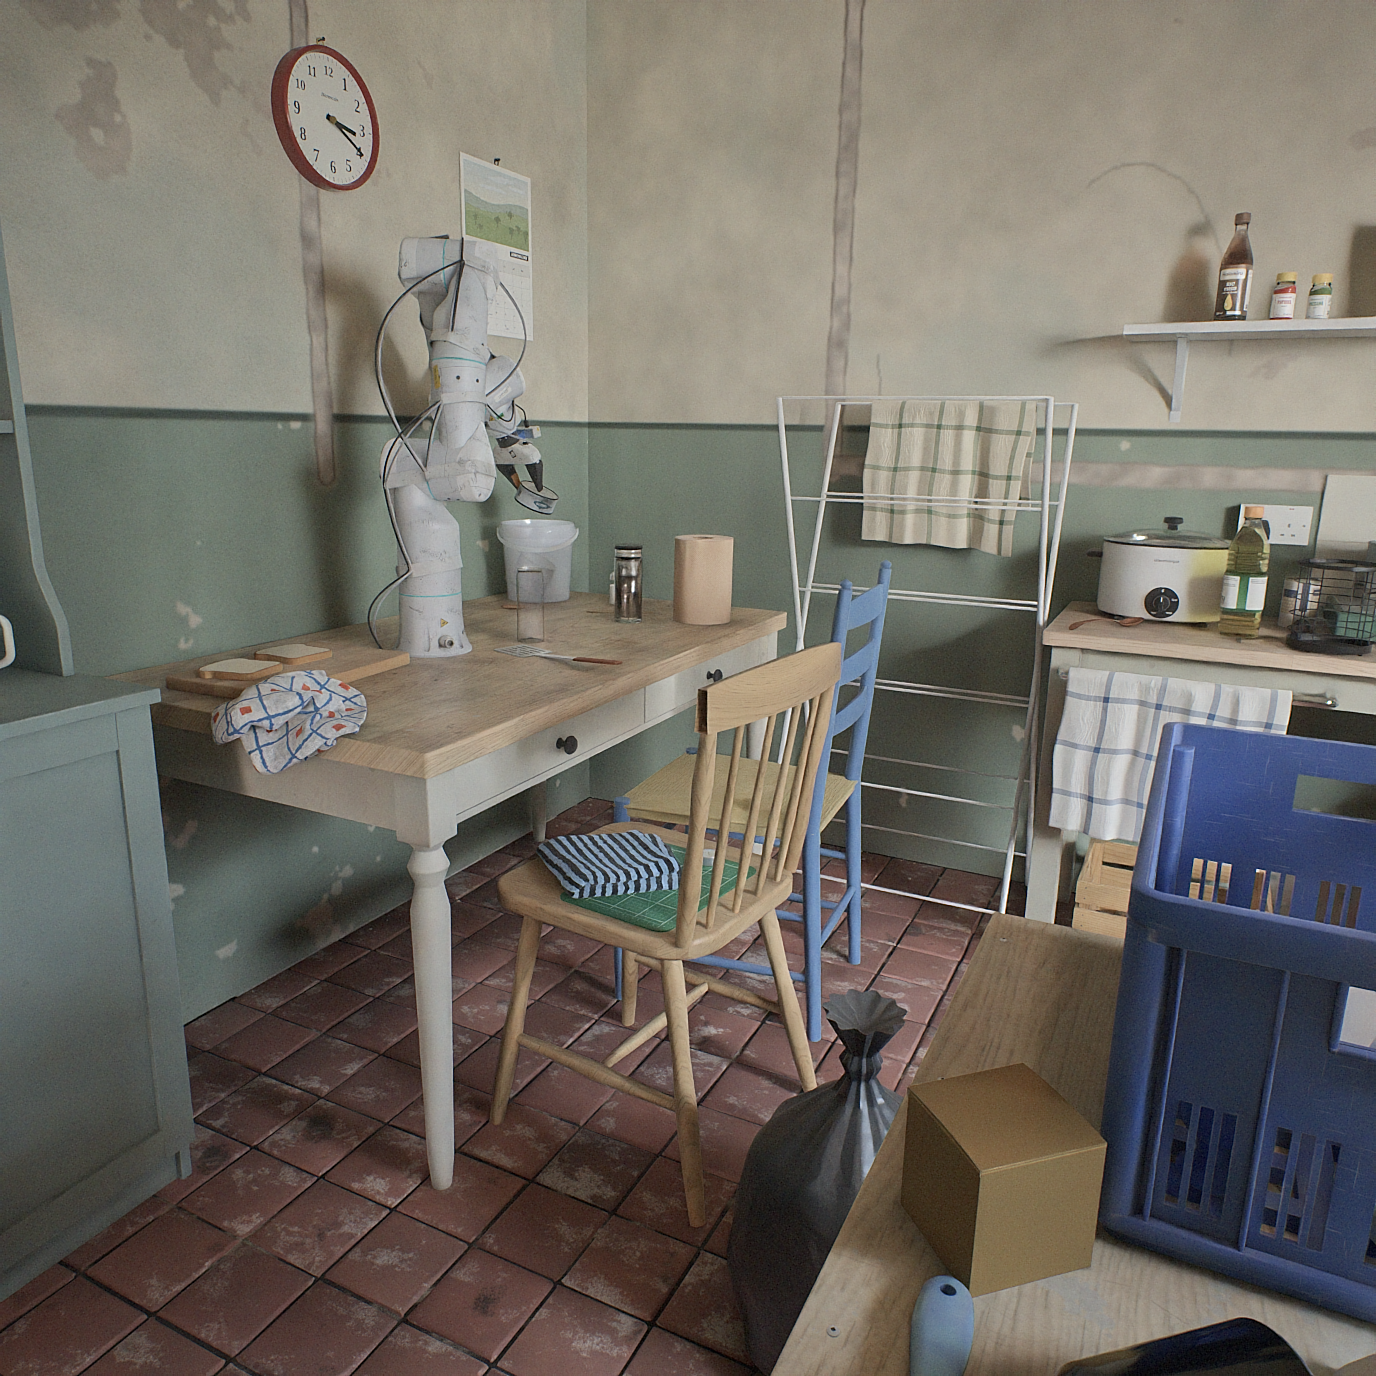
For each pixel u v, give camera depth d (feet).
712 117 9.393
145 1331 4.649
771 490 9.853
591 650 7.109
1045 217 8.337
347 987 7.562
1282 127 7.526
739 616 8.531
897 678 9.664
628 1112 6.200
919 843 9.892
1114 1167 1.939
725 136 9.374
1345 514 7.803
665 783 7.506
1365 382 7.606
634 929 5.281
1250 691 6.699
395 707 5.575
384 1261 5.062
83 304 5.828
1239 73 7.577
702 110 9.422
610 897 5.618
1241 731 2.855
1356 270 7.498
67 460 5.853
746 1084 6.489
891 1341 1.763
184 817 6.833
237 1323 4.700
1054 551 8.152
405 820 5.028
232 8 6.437
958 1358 1.683
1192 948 1.795
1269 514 7.950
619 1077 5.552
